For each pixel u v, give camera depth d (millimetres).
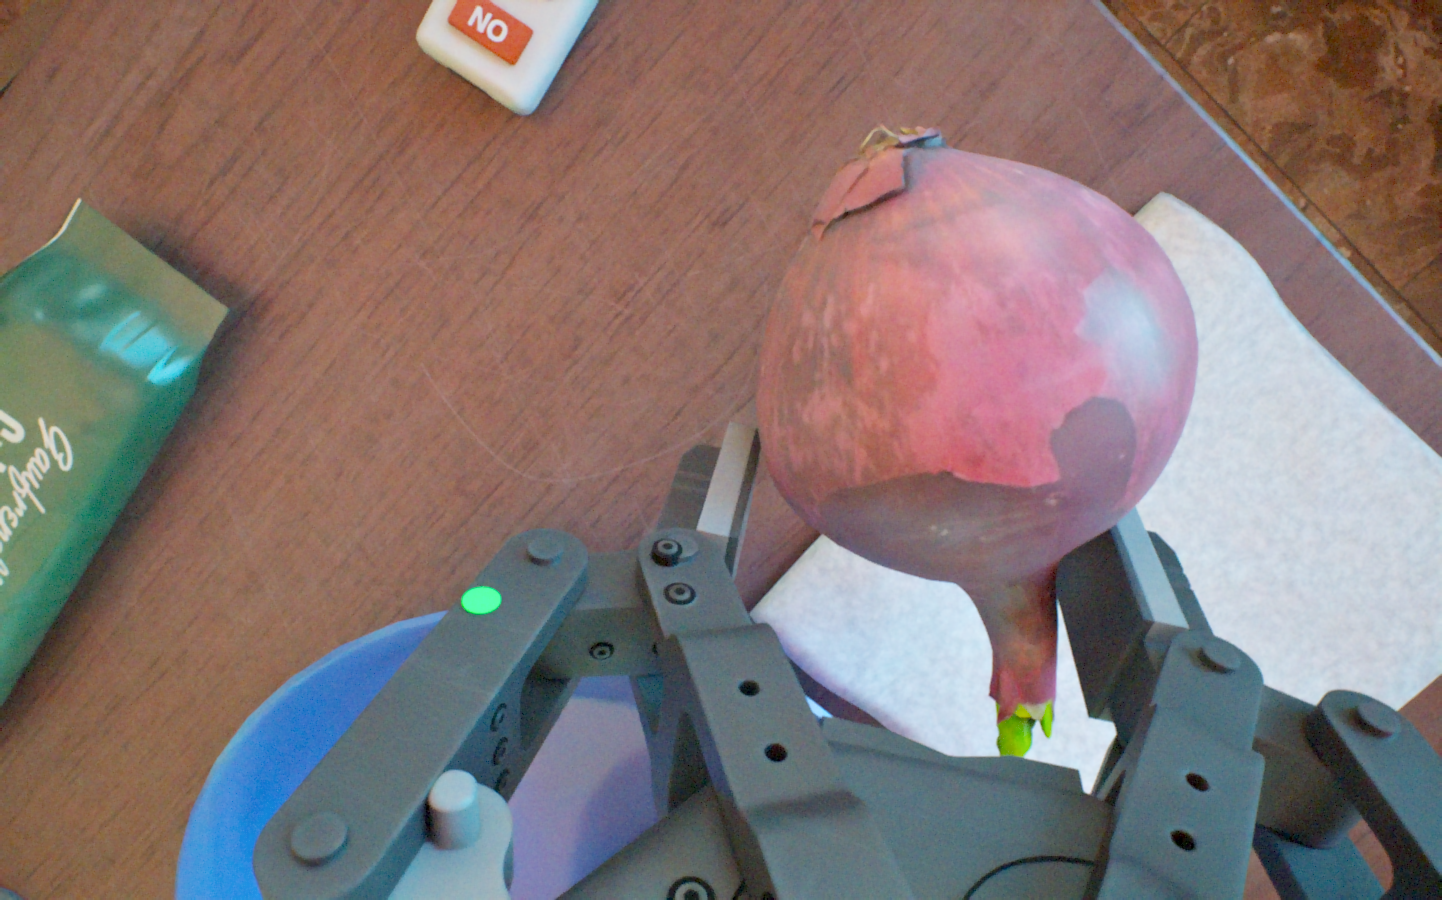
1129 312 112
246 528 322
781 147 284
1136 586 129
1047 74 274
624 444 306
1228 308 266
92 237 288
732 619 112
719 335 296
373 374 308
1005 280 112
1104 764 124
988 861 87
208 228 303
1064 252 113
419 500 315
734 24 278
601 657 123
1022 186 121
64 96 298
